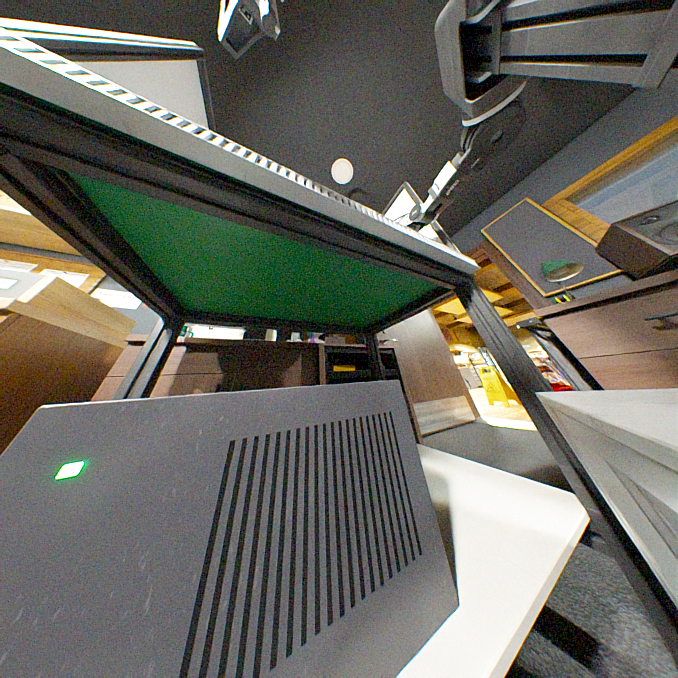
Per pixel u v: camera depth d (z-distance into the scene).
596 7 0.151
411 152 1.233
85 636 0.091
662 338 0.393
